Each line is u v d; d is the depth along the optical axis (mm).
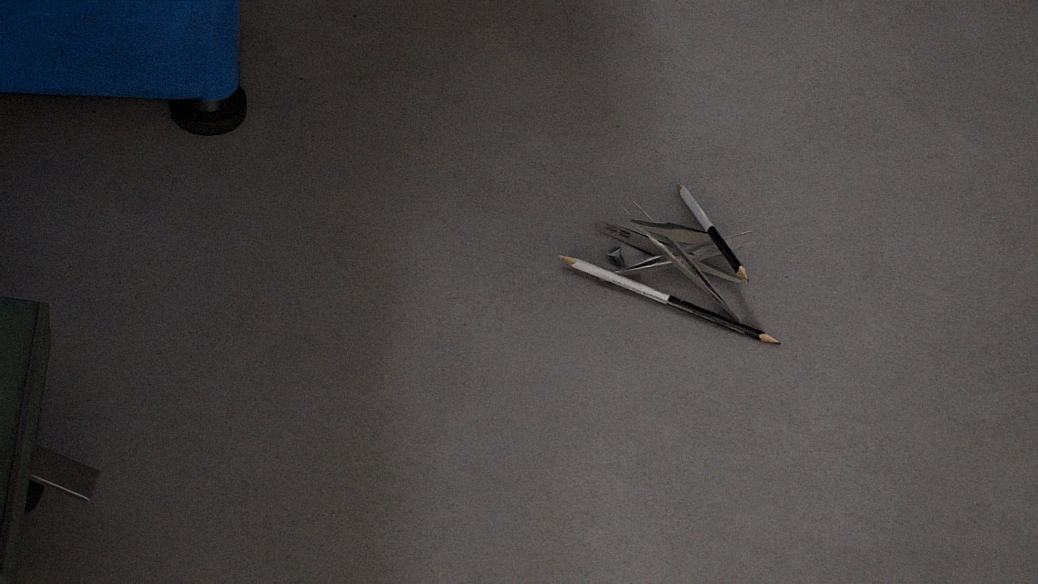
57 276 1571
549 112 1749
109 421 1478
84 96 1712
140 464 1454
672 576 1428
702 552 1444
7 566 1231
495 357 1553
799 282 1636
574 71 1789
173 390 1503
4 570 1217
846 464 1511
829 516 1476
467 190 1675
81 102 1707
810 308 1617
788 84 1802
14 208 1616
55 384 1497
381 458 1477
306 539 1422
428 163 1693
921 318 1620
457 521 1444
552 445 1499
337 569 1407
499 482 1471
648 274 1627
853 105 1790
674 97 1777
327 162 1683
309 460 1470
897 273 1653
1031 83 1832
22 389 1314
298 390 1514
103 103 1708
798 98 1790
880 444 1527
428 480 1467
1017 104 1811
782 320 1606
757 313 1608
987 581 1449
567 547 1437
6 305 1358
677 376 1556
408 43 1795
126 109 1706
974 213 1709
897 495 1495
